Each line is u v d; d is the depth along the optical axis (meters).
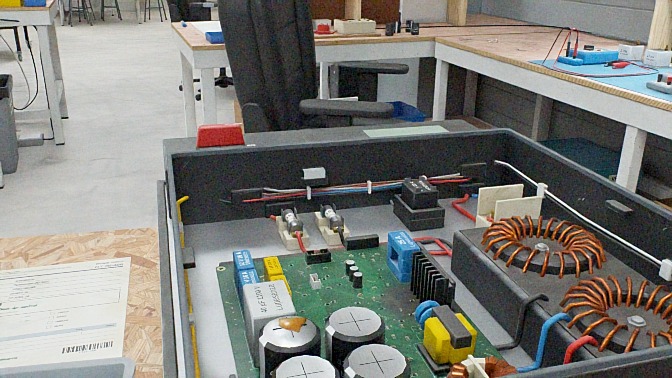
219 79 4.940
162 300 0.484
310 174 0.630
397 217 0.647
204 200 0.618
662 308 0.408
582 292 0.416
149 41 7.549
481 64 2.327
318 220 0.614
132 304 0.627
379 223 0.632
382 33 2.707
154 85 5.250
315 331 0.342
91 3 9.732
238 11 1.705
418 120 3.027
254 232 0.609
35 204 2.858
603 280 0.421
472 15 3.456
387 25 2.616
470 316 0.476
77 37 7.779
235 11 1.707
